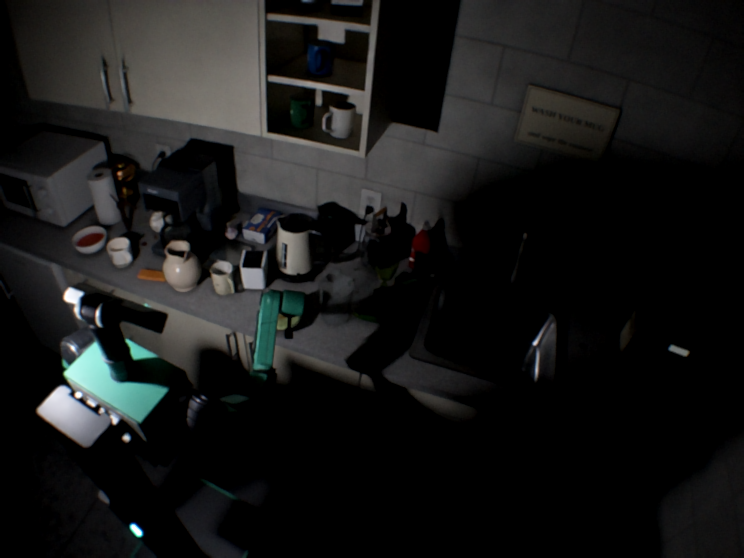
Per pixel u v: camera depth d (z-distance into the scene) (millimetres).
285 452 2198
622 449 1668
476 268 1877
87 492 1902
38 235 1848
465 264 1883
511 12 1255
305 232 1661
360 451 1961
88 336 1059
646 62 1204
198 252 1815
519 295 1813
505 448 1625
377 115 1384
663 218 1485
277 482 2077
